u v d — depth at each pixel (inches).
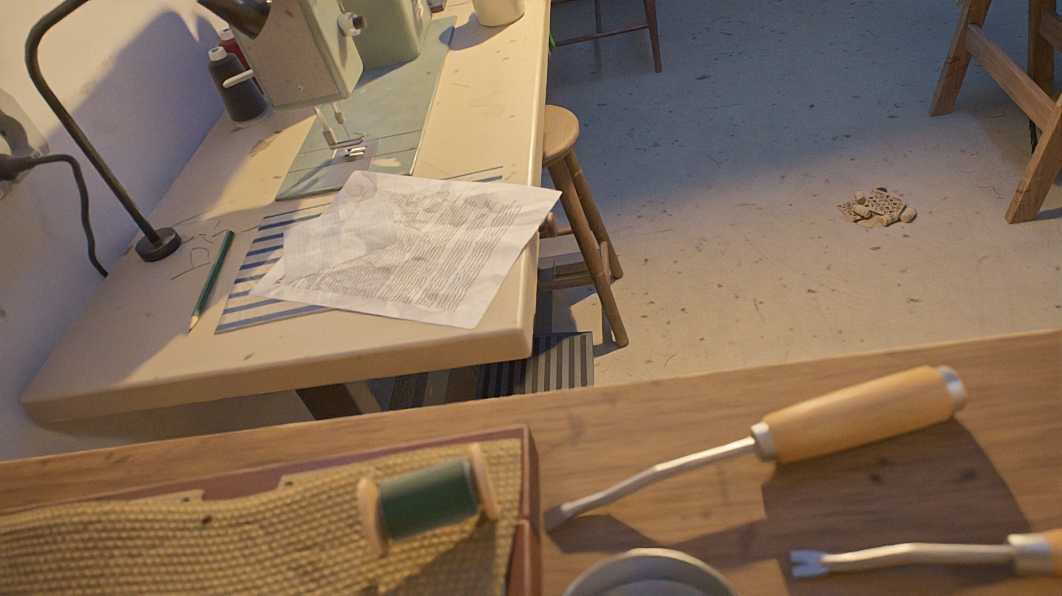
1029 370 15.94
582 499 15.74
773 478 15.42
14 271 30.90
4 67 31.95
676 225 75.56
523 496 15.07
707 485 15.64
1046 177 61.95
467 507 13.82
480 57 43.45
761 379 17.35
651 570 12.61
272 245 33.23
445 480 13.86
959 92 81.44
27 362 30.86
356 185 35.16
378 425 19.01
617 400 17.85
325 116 41.67
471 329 26.20
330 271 30.69
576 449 17.07
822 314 62.45
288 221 34.48
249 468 18.92
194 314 30.22
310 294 29.82
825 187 74.66
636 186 82.18
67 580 15.55
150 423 37.25
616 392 18.04
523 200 31.39
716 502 15.30
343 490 15.96
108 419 34.63
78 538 16.12
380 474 16.09
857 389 15.24
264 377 27.70
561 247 77.16
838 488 14.93
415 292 28.38
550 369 60.35
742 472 15.68
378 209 33.39
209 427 41.70
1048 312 57.50
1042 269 60.74
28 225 31.91
